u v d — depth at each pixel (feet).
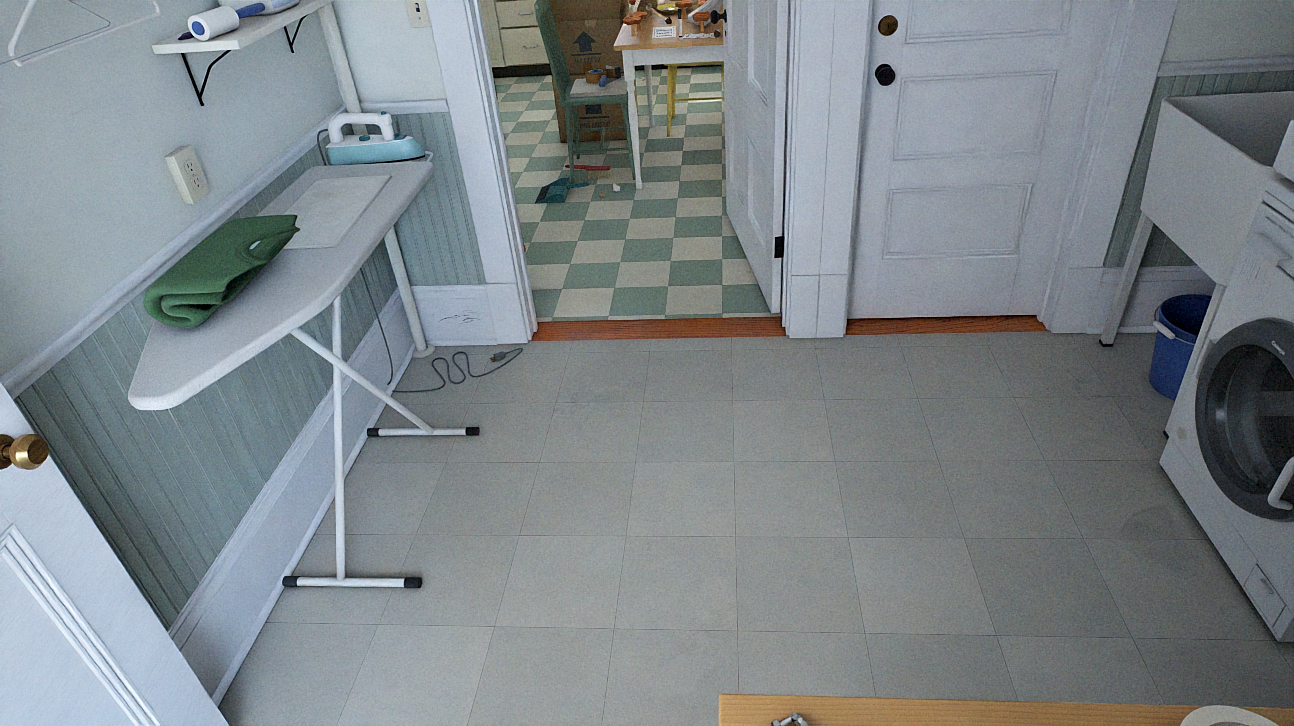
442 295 9.803
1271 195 5.883
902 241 9.341
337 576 6.993
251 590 6.670
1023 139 8.558
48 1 4.834
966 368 9.002
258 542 6.780
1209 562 6.587
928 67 8.170
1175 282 8.957
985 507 7.261
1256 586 6.125
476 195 8.994
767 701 2.691
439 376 9.619
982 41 7.984
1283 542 5.812
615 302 10.771
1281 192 5.771
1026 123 8.459
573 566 7.036
